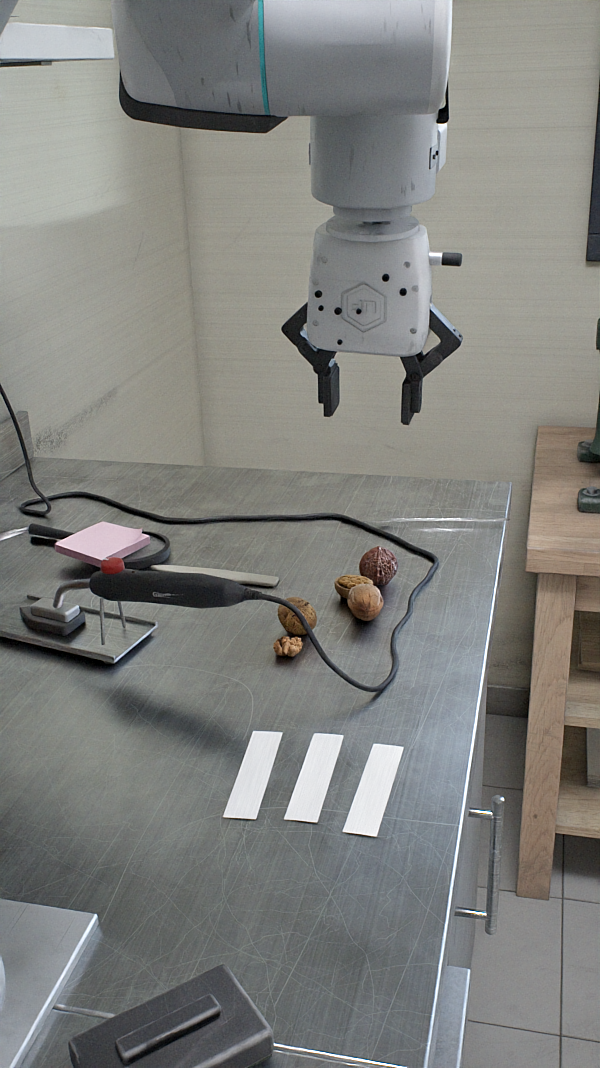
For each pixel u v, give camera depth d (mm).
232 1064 563
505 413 2145
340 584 1074
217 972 610
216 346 2232
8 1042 585
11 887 711
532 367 2093
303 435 2270
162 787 805
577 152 1911
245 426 2293
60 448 1644
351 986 624
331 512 1288
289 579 1124
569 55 1849
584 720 1734
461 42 1881
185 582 926
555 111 1892
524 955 1783
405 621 1023
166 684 940
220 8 577
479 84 1902
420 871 711
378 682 931
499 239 2006
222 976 607
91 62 1660
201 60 629
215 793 796
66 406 1655
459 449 2200
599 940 1807
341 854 729
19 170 1464
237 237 2124
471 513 1270
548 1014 1671
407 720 875
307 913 680
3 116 1412
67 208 1613
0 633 1019
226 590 910
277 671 953
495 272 2033
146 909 688
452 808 770
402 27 632
